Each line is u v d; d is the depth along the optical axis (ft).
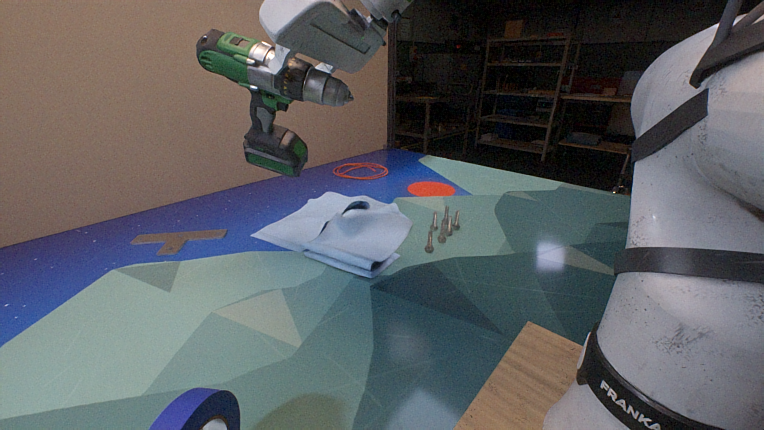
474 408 1.219
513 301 1.856
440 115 11.846
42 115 2.344
